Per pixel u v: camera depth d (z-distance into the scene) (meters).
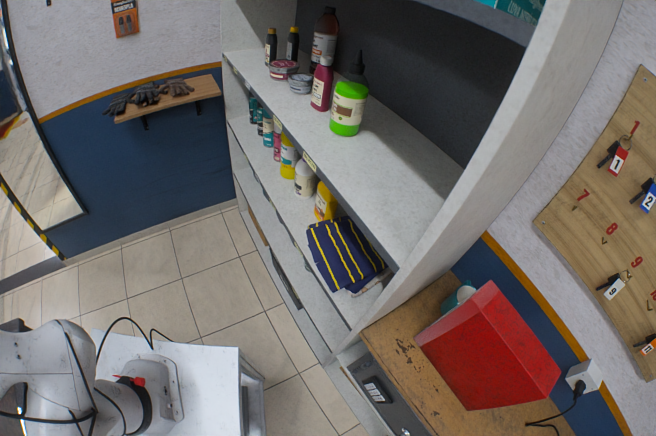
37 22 0.395
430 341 0.529
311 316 0.992
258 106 1.035
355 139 0.601
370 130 0.640
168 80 0.982
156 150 1.233
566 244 0.404
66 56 0.603
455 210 0.264
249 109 1.148
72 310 1.070
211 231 1.709
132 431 0.277
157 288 1.357
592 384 0.323
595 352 0.355
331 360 0.960
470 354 0.425
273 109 0.644
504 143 0.200
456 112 0.562
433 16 0.498
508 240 0.549
